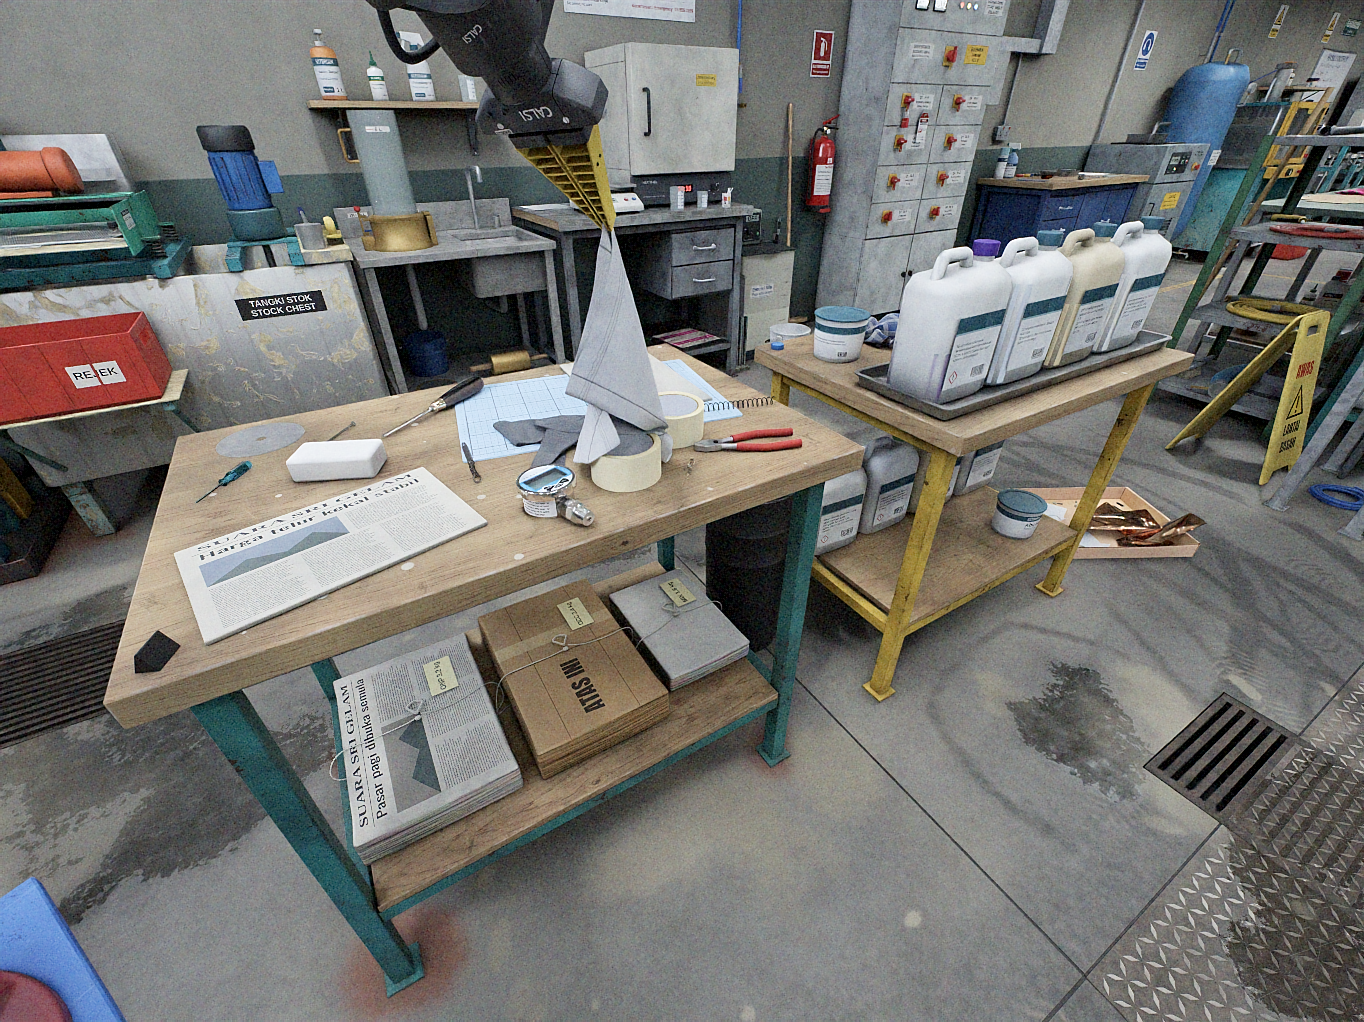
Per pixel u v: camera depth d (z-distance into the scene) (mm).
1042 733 1371
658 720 1115
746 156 3404
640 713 1071
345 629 573
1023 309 1104
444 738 1030
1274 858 1135
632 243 3111
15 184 1741
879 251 3781
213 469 829
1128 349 1386
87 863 1144
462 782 960
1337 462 2365
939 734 1371
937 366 1059
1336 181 7954
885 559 1548
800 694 1471
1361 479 2333
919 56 3244
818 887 1098
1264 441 2618
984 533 1643
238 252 1965
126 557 1967
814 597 1774
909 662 1556
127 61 2047
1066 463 2462
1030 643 1610
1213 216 5751
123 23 2003
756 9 3045
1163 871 1116
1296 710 1419
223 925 1052
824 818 1207
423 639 1640
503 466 829
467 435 908
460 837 949
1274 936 1028
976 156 4338
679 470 816
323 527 695
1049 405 1118
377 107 2297
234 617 567
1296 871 1115
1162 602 1743
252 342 2014
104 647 1625
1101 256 1171
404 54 407
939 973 985
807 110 3464
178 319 1885
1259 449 2554
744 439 888
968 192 4473
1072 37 4268
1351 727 1381
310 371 2145
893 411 1120
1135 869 1120
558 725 1028
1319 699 1446
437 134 2601
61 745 1365
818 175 3547
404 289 2824
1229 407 2526
